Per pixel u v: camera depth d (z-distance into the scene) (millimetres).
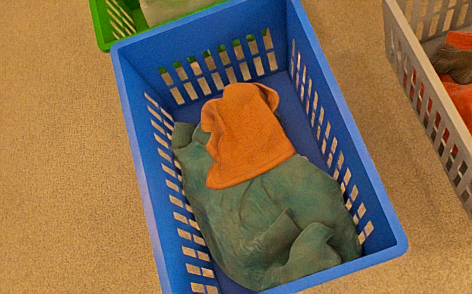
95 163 1193
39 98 1298
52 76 1319
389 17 989
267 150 1001
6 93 1324
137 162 871
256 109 1022
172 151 1069
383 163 1068
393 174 1055
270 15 1020
